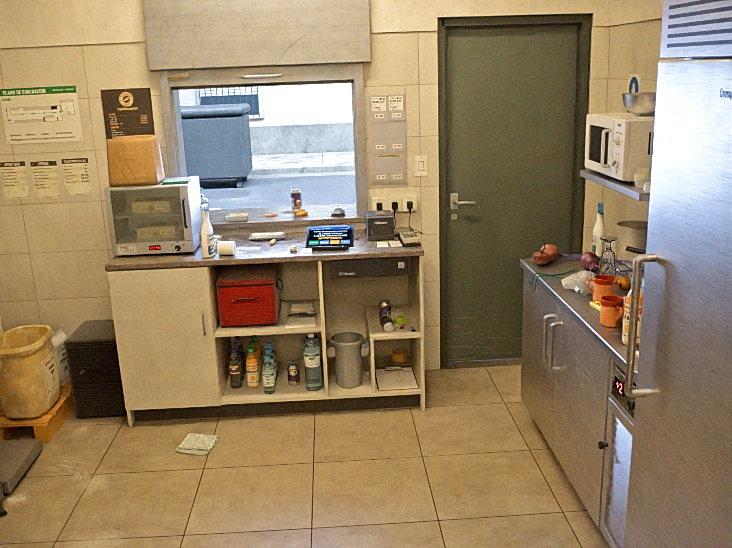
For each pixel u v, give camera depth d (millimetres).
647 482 1976
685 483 1752
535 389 3434
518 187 4297
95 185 4079
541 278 3202
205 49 3843
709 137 1567
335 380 4093
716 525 1608
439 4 3905
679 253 1734
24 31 3831
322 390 3970
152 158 3692
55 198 4086
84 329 4051
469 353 4564
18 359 3617
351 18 3839
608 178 3155
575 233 4328
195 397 3840
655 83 3472
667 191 1781
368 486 3254
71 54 3885
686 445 1740
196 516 3072
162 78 3909
